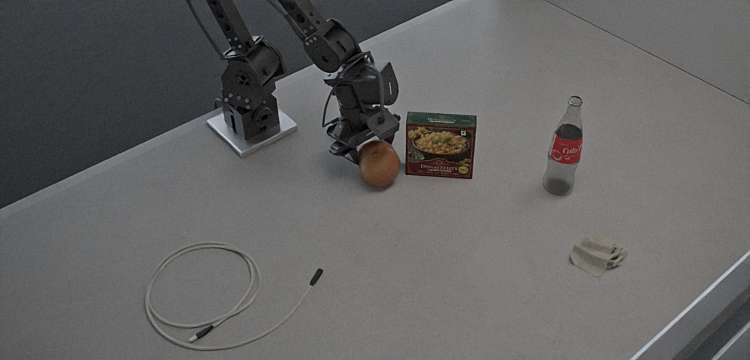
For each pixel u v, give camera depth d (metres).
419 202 1.443
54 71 3.041
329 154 1.550
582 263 1.321
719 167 1.505
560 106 1.659
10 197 2.500
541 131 1.596
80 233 1.395
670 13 1.716
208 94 2.910
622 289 1.281
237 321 1.243
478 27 1.905
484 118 1.631
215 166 1.528
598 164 1.517
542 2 1.993
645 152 1.542
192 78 2.990
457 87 1.716
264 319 1.245
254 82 1.467
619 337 1.209
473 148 1.437
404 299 1.272
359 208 1.434
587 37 1.865
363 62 1.397
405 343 1.207
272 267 1.328
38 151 2.672
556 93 1.695
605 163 1.519
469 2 1.997
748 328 0.279
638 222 1.397
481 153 1.546
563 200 1.442
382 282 1.300
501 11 1.961
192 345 1.203
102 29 3.273
